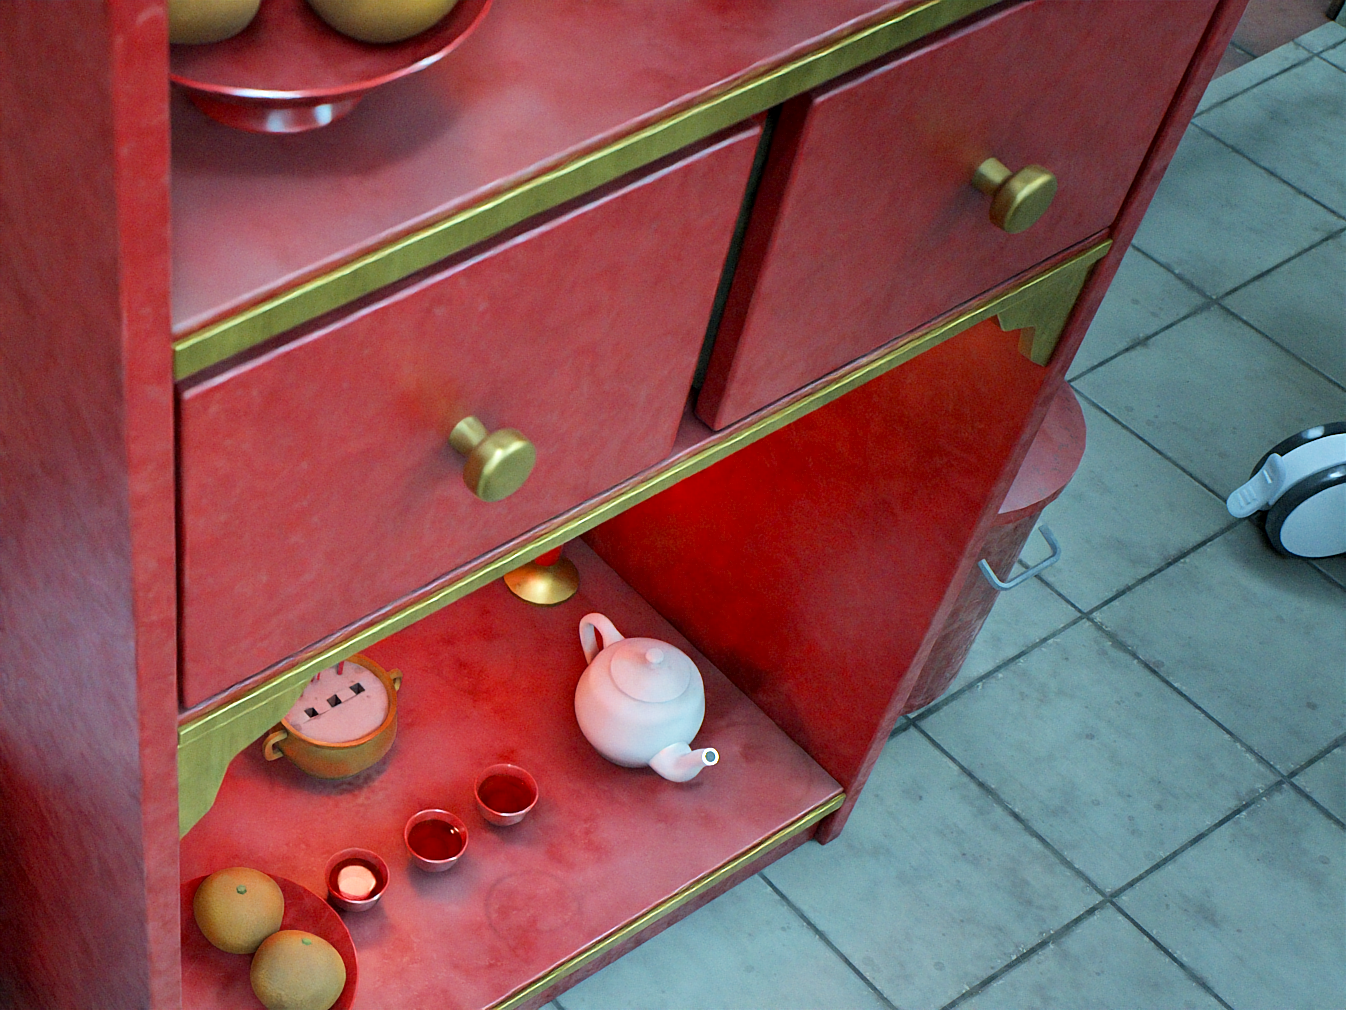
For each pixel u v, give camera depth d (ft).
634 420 2.793
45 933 3.700
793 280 2.765
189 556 2.414
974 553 3.929
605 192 2.383
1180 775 4.890
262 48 2.235
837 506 4.157
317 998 4.039
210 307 2.128
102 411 2.204
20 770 3.288
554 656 4.840
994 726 4.991
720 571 4.620
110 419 2.194
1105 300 5.929
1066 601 5.231
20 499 2.609
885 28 2.441
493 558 2.860
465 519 2.723
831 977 4.571
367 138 2.297
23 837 3.493
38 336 2.270
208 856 4.512
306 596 2.632
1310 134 6.380
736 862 4.493
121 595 2.437
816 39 2.398
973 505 3.813
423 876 4.468
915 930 4.642
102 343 2.112
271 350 2.230
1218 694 5.037
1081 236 3.188
